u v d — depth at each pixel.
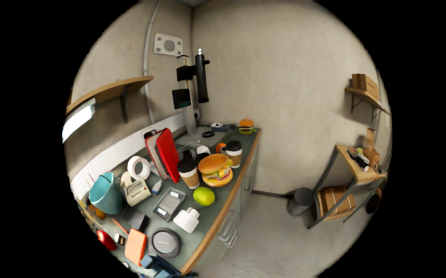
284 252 0.410
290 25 0.324
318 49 0.337
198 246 0.147
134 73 0.356
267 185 1.057
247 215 0.906
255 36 0.497
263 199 1.071
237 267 0.358
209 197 0.253
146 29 0.235
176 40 0.522
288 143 0.776
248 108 0.795
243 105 0.801
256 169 1.020
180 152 0.556
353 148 0.445
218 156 0.350
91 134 0.172
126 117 0.387
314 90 0.518
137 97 0.433
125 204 0.203
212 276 0.250
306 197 0.804
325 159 0.664
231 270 0.327
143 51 0.336
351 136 0.454
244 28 0.482
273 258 0.385
